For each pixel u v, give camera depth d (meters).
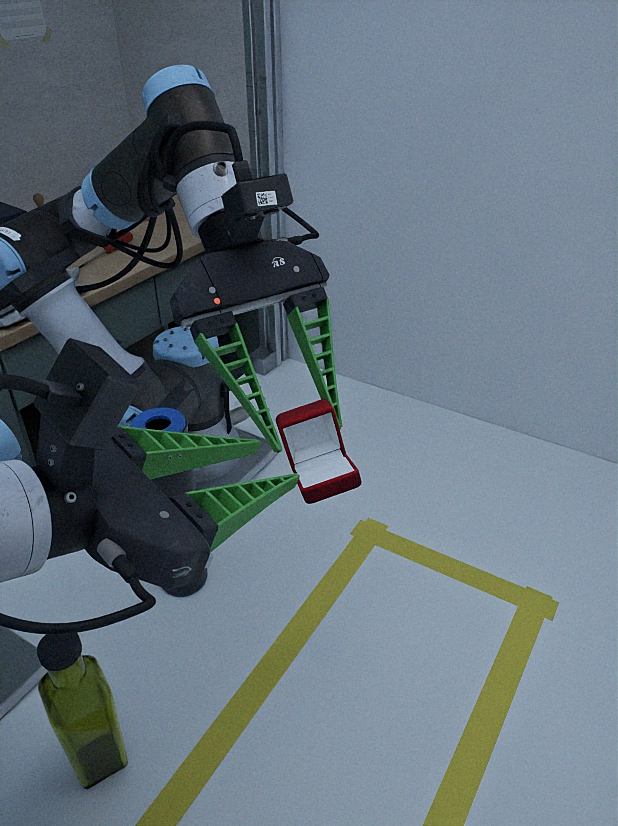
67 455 0.340
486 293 1.004
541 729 0.678
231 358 2.543
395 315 1.112
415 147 0.950
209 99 0.577
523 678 0.726
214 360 0.554
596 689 0.715
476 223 0.958
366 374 1.209
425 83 0.899
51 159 2.060
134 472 0.406
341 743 0.667
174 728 0.680
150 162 0.578
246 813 0.613
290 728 0.680
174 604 0.809
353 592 0.823
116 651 0.755
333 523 0.922
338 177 1.040
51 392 0.313
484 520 0.926
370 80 0.937
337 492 0.526
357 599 0.814
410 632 0.775
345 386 1.211
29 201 2.040
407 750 0.661
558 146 0.850
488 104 0.869
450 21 0.845
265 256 0.576
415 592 0.823
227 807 0.617
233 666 0.739
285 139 1.057
